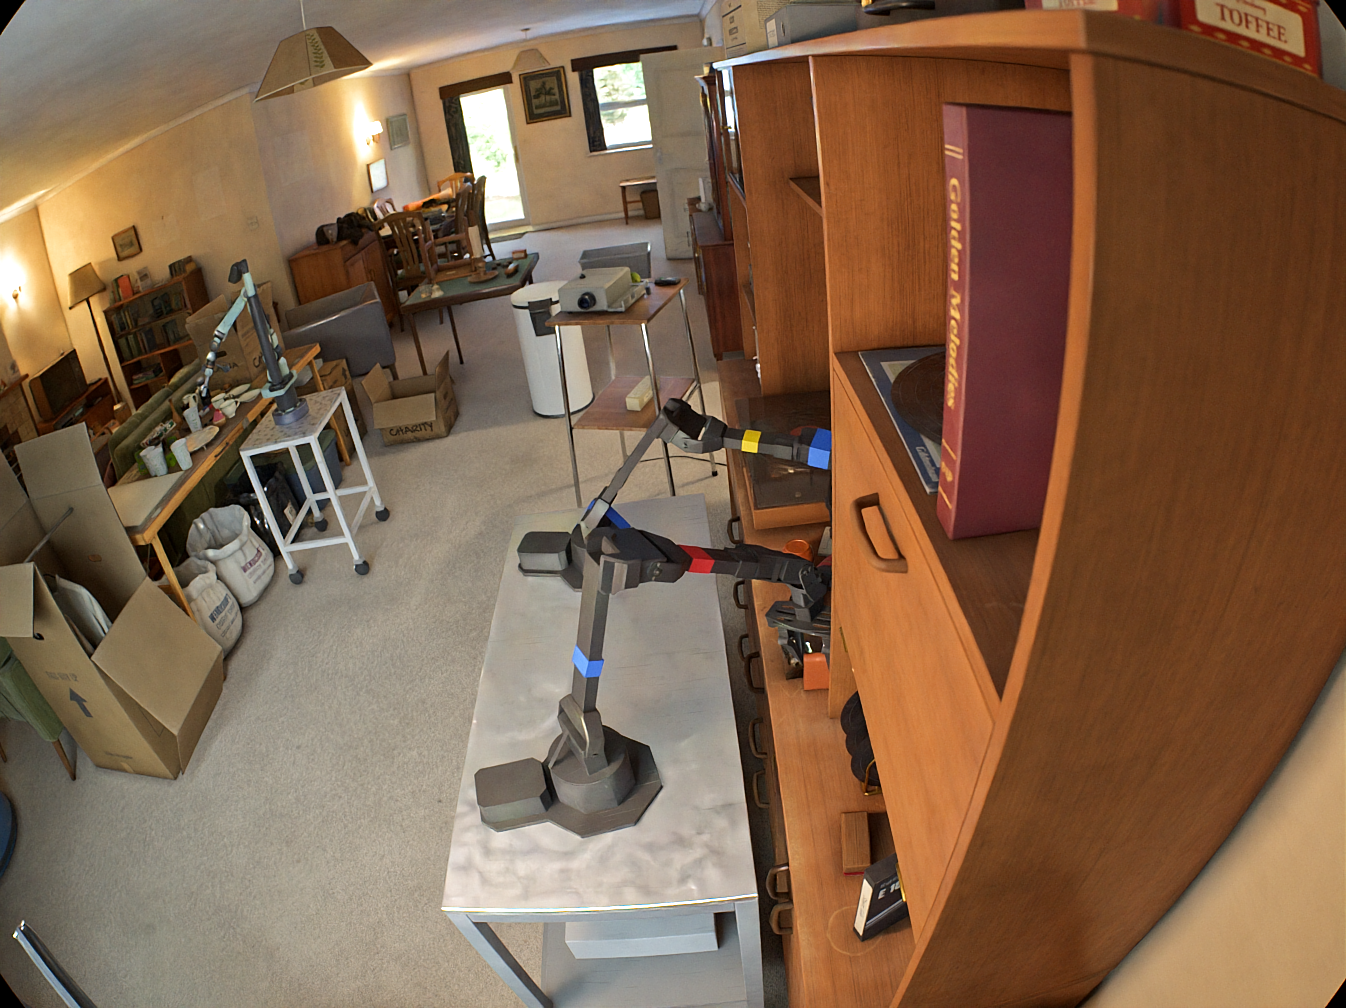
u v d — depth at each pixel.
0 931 1.340
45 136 2.300
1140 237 0.243
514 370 4.816
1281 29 0.210
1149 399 0.283
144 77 2.355
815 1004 0.808
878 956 0.854
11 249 4.120
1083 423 0.290
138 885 1.677
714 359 4.545
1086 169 0.236
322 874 1.796
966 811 0.483
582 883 0.993
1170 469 0.303
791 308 1.893
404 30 4.212
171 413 3.083
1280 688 0.410
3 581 1.553
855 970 0.842
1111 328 0.266
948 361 0.506
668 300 2.706
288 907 1.686
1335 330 0.256
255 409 2.967
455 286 4.277
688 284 5.972
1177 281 0.252
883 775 0.791
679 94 5.800
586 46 7.606
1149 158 0.224
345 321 4.177
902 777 0.694
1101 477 0.305
